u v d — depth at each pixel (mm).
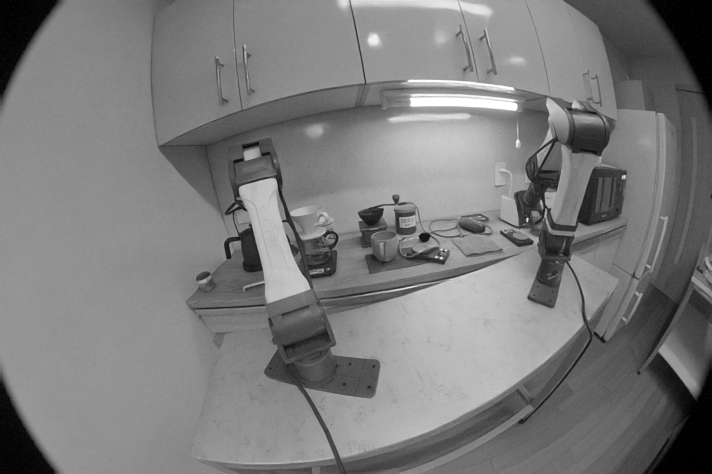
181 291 608
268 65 472
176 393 432
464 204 982
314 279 666
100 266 300
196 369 566
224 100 482
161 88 444
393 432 210
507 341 298
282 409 256
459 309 406
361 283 608
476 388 240
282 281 283
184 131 519
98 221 303
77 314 201
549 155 346
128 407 242
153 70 407
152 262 496
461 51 464
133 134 406
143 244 467
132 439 194
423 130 847
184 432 378
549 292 355
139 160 448
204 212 814
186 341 567
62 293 170
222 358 355
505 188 955
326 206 962
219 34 404
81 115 194
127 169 402
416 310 432
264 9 387
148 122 464
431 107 807
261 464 170
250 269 763
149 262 483
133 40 268
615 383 454
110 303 311
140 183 460
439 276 604
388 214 988
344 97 633
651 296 690
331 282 636
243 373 322
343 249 846
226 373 320
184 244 665
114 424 171
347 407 256
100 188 307
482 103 621
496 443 584
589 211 607
